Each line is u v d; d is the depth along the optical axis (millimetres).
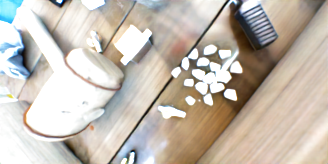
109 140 195
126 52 157
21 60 217
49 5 226
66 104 113
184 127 171
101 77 117
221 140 148
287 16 146
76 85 110
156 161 178
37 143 182
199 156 166
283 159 76
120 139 191
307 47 117
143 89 184
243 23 145
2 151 150
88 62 111
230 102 159
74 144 209
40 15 230
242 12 137
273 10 149
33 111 115
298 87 99
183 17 173
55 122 119
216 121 162
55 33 221
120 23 195
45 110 112
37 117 114
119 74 155
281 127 91
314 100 82
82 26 209
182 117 156
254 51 154
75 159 199
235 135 132
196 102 168
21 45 206
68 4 218
